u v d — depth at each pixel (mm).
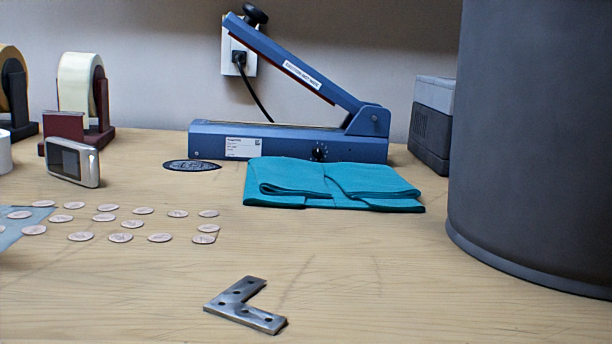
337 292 401
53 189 598
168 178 678
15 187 595
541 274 437
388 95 1042
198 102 1015
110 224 504
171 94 1007
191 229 507
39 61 972
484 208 467
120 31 968
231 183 677
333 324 354
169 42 981
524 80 412
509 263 455
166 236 481
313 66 1014
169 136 951
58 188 603
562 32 384
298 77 793
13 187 594
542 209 422
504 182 443
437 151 809
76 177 618
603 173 391
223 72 968
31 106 992
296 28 992
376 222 568
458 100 504
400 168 834
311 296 391
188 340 323
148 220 523
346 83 1028
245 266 434
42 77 980
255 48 776
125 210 546
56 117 727
